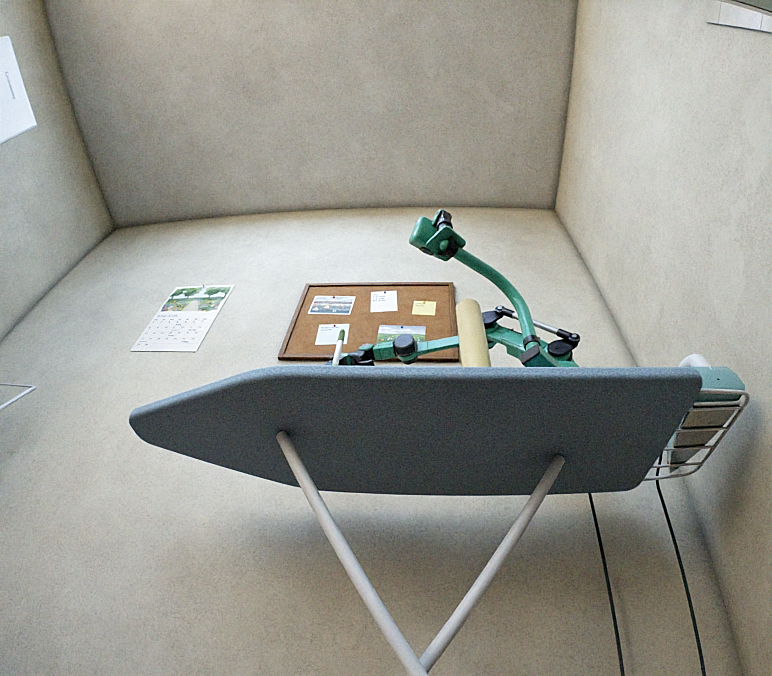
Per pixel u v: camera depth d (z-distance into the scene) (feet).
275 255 6.010
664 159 3.236
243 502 3.143
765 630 1.786
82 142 6.254
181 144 6.381
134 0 4.756
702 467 2.772
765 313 2.141
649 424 2.248
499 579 2.618
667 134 3.124
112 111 5.943
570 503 2.992
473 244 5.944
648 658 2.087
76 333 4.934
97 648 2.224
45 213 5.651
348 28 5.162
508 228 6.294
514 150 6.210
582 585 2.519
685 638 2.129
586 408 2.182
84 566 2.677
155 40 5.207
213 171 6.709
